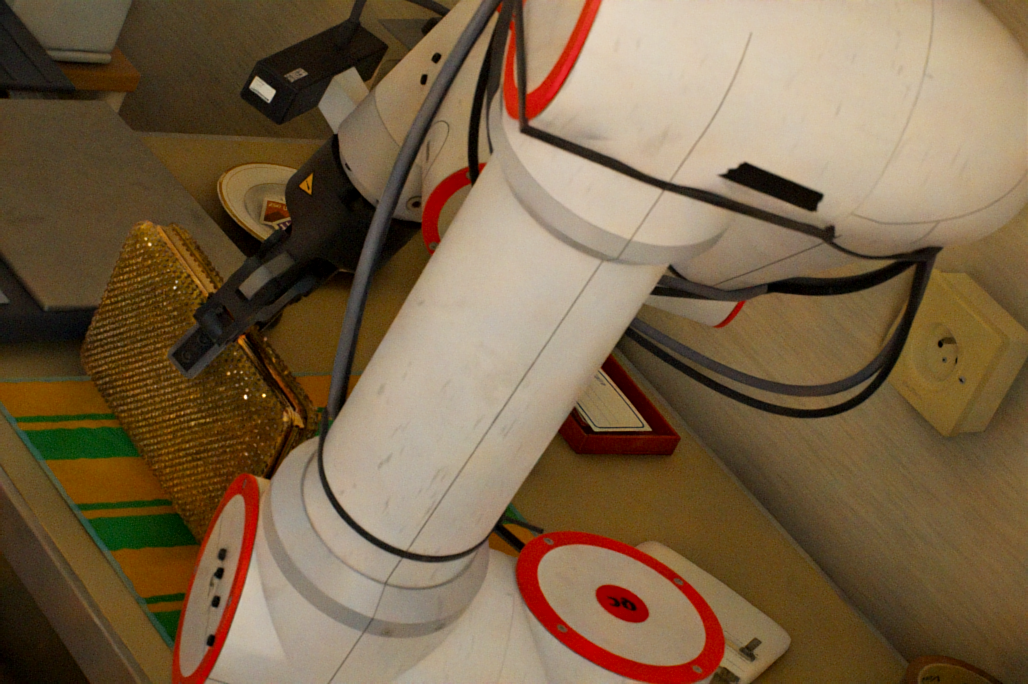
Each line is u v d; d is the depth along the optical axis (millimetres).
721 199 1229
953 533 2047
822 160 1211
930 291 2008
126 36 2768
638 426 2132
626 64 1180
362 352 2086
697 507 2101
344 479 1407
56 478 1802
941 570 2055
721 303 1634
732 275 1516
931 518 2062
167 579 1763
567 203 1240
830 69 1196
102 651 1700
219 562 1503
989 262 2023
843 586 2121
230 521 1510
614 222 1239
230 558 1483
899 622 2083
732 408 2200
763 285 1569
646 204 1231
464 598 1457
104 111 2150
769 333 2173
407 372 1354
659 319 2256
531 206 1252
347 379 1443
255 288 1723
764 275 1493
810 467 2144
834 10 1198
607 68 1180
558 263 1276
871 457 2101
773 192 1229
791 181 1220
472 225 1304
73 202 2022
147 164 2111
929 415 2009
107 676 1696
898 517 2083
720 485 2142
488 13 1304
